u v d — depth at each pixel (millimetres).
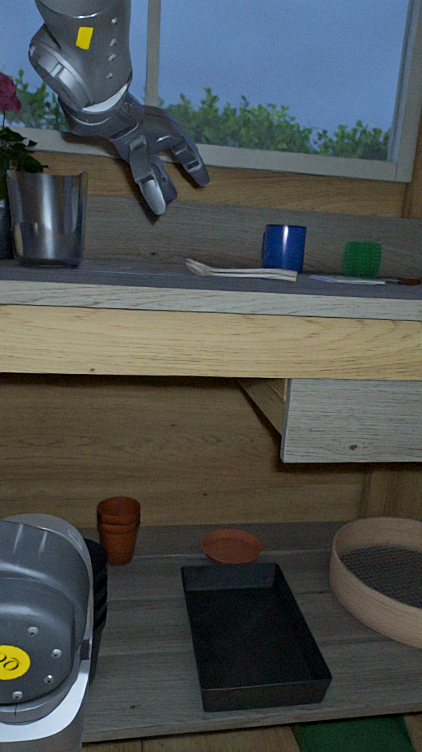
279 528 1302
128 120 619
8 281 526
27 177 804
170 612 983
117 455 1281
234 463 1336
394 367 637
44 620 320
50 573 342
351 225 1164
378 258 1053
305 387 638
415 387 661
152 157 678
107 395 1240
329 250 1170
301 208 1200
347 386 646
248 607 1005
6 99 913
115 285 545
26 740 381
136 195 1138
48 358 570
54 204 828
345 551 1208
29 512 1283
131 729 748
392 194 1224
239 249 1139
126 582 1061
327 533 1293
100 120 548
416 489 1441
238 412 1302
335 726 1050
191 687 820
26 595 324
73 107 462
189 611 913
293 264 1041
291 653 897
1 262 819
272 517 1393
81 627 359
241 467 1342
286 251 1032
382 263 1197
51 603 329
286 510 1394
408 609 925
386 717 1077
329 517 1420
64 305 541
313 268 1175
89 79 427
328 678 797
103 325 571
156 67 1060
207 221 1114
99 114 511
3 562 331
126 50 410
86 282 556
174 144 729
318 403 646
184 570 1038
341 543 1184
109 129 621
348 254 1061
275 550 1206
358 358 627
